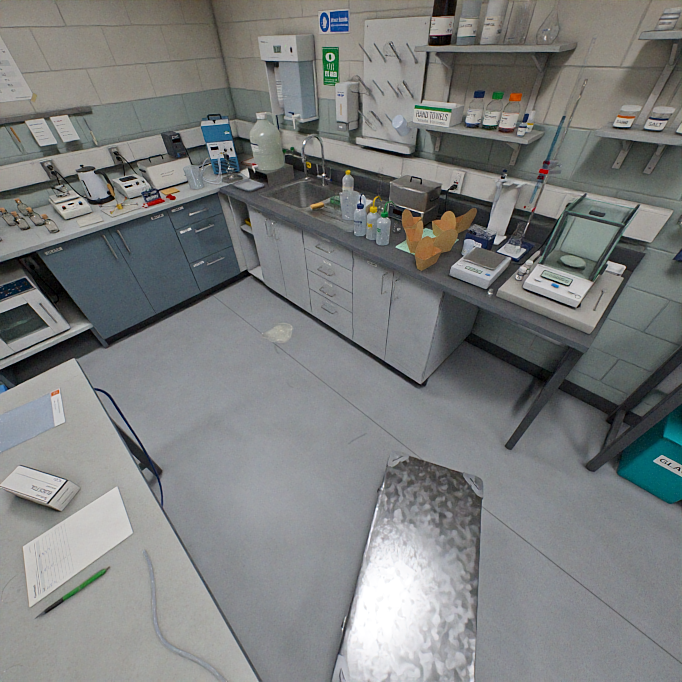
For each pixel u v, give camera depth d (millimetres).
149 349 2517
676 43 1018
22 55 1979
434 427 1949
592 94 1319
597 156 1405
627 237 1477
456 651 1008
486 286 1426
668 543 1488
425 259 1514
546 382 1984
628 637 1269
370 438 1911
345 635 1042
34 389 1117
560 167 1514
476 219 1898
